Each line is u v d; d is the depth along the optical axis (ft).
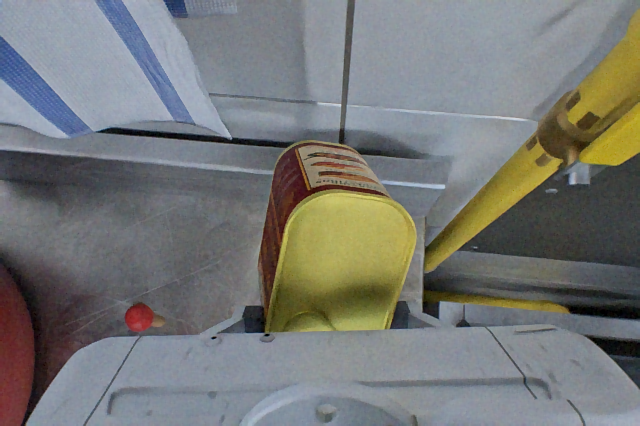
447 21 0.820
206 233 1.418
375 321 0.763
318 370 0.573
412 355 0.595
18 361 1.190
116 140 1.218
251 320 0.778
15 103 0.645
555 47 0.857
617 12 0.761
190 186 1.349
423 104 1.090
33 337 1.308
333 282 0.722
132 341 0.655
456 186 1.565
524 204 1.637
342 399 0.456
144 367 0.594
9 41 0.548
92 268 1.399
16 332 1.200
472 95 1.034
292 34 0.897
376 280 0.731
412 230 0.698
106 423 0.495
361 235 0.695
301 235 0.682
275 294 0.717
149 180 1.335
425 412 0.488
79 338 1.346
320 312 0.741
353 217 0.681
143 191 1.443
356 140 1.309
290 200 0.715
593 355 0.555
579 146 0.844
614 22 0.783
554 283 2.997
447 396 0.529
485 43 0.865
